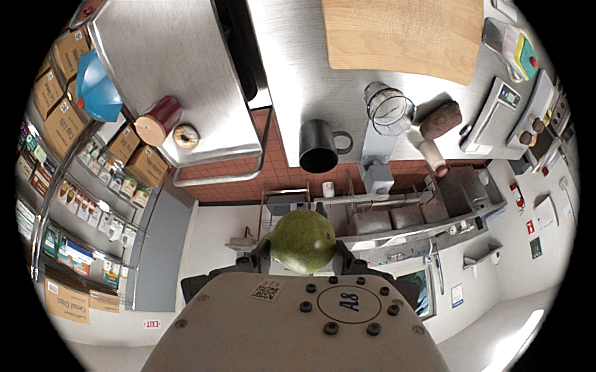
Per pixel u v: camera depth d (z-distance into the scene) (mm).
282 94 298
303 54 227
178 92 336
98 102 271
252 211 2476
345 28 167
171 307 1432
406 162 1783
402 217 1481
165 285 1496
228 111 416
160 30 169
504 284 707
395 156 442
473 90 201
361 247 1850
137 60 207
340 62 220
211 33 223
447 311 1097
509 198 1019
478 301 925
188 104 376
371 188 426
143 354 472
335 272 129
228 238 2256
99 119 365
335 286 65
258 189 2317
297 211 139
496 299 721
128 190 984
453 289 1243
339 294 58
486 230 1468
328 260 124
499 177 1257
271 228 2278
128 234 941
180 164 592
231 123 453
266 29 185
